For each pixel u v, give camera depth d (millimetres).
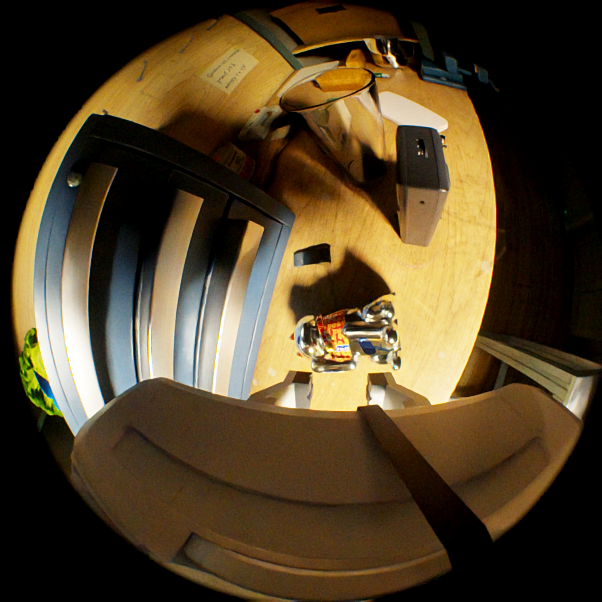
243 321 240
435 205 99
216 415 54
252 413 58
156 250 96
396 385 87
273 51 183
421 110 153
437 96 138
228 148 245
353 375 222
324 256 235
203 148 278
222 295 166
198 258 157
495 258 707
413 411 54
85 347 54
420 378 185
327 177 242
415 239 171
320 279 245
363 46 294
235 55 134
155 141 71
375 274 213
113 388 93
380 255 210
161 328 112
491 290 727
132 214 86
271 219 223
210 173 130
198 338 183
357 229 223
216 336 170
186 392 64
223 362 181
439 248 178
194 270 157
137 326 116
